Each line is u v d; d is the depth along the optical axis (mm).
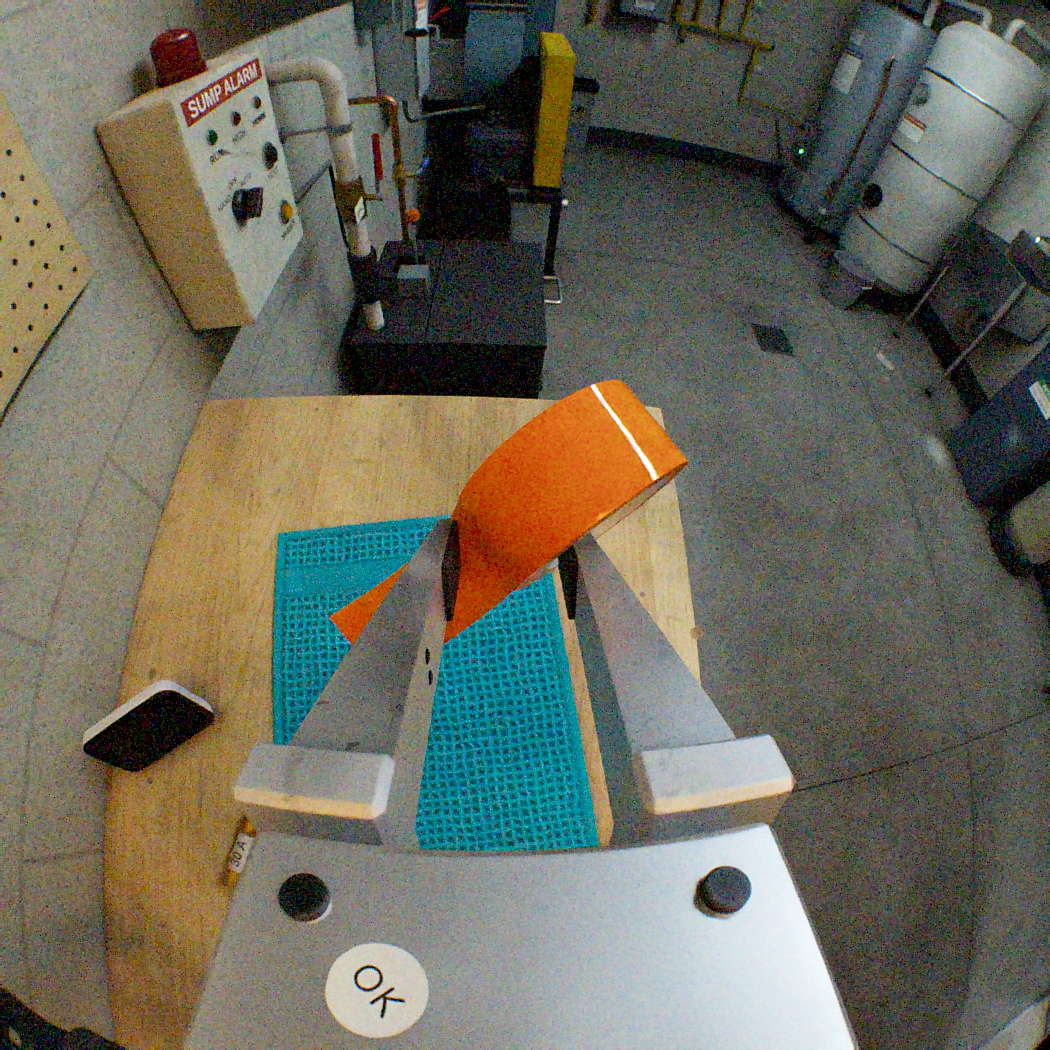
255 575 462
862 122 1854
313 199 816
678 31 2109
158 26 257
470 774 392
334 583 462
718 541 1525
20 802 228
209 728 388
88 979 219
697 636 1377
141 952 268
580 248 2232
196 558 465
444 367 1116
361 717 77
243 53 332
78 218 276
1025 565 1452
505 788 388
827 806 1140
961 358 1729
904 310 2388
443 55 1407
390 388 1180
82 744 324
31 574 285
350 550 478
